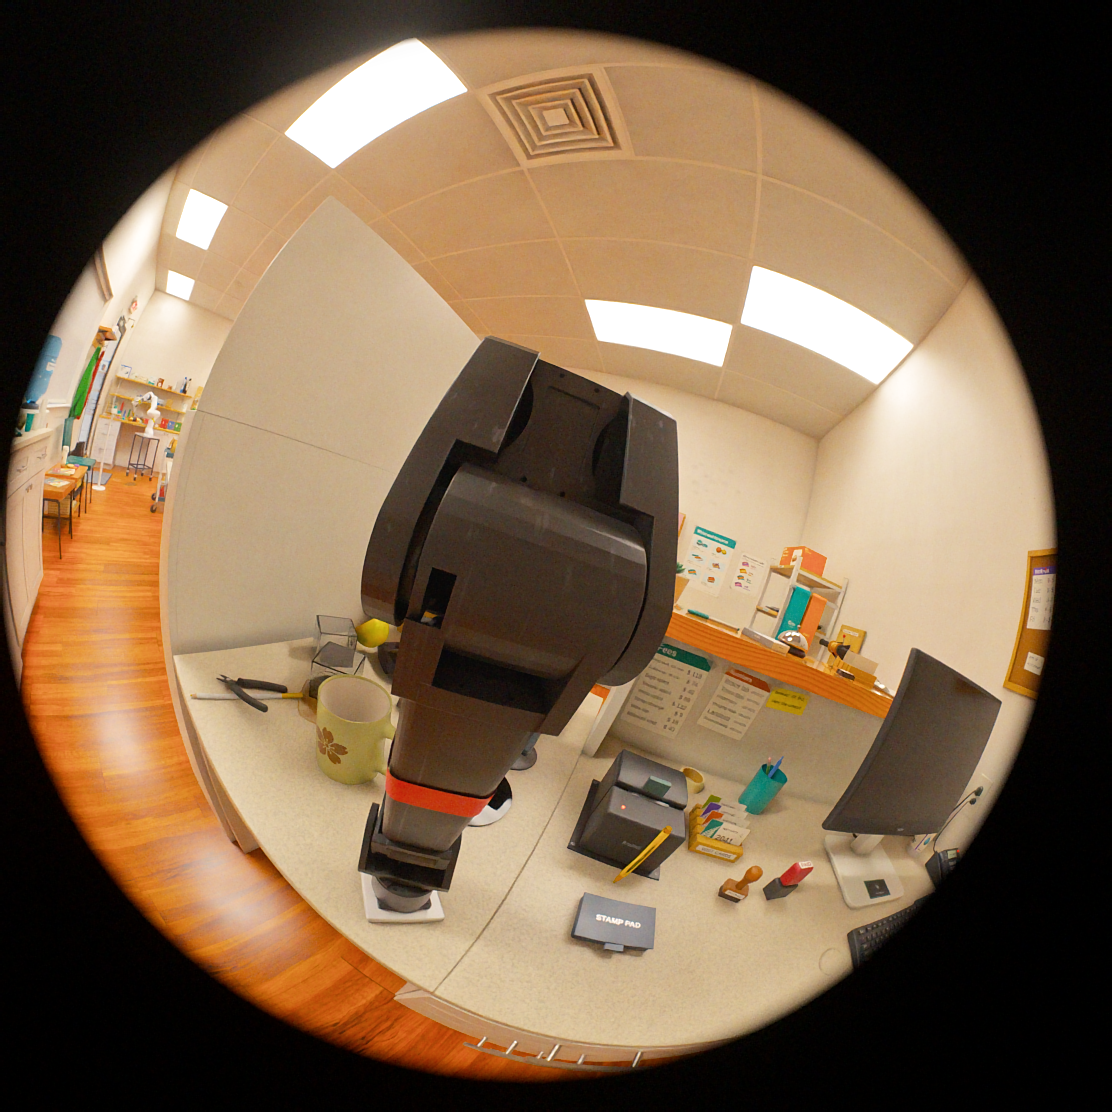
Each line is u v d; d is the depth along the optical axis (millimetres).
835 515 1694
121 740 280
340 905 133
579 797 421
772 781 398
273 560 479
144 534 1365
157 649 756
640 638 83
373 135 462
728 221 771
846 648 1110
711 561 2608
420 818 131
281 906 272
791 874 179
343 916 122
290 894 329
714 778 530
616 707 533
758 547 2443
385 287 440
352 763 293
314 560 570
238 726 272
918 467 735
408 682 83
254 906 213
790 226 566
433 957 112
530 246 1522
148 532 1432
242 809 171
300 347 369
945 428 469
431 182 960
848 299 716
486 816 333
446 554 72
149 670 631
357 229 311
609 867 281
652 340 2176
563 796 416
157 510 1839
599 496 130
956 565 431
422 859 162
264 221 971
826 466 1961
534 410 117
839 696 378
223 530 368
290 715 354
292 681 425
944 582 499
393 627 806
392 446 656
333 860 182
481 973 104
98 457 1346
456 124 489
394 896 144
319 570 589
